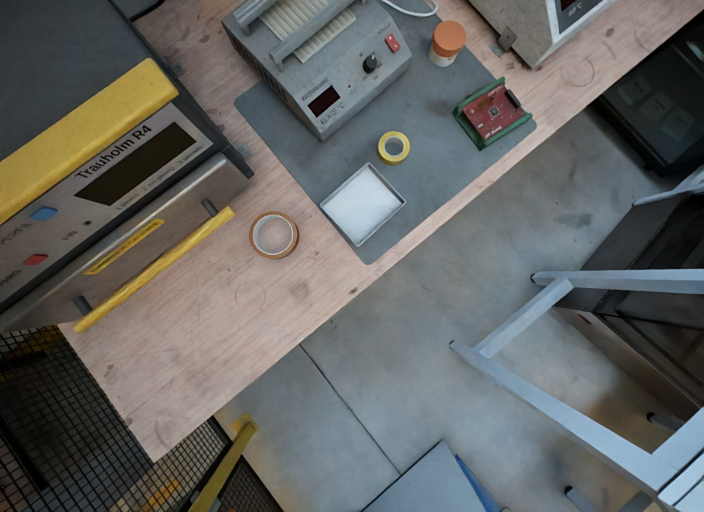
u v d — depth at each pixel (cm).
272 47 46.3
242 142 52.0
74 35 26.9
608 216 130.8
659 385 108.0
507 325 104.7
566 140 134.3
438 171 51.5
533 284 127.5
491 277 127.7
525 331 125.4
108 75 26.5
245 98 52.6
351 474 119.2
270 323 48.8
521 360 124.2
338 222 50.1
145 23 54.2
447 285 127.2
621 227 123.1
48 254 33.0
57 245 32.8
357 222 50.2
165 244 44.7
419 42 54.0
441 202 50.9
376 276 49.7
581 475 119.7
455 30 49.2
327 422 121.2
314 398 122.1
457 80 53.3
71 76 26.5
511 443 120.8
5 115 26.1
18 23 27.0
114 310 48.9
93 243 36.8
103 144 25.2
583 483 119.4
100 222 34.4
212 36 54.0
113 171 29.6
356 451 120.1
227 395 47.6
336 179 51.2
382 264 49.9
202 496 80.2
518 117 50.5
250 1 42.8
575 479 119.5
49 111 26.2
